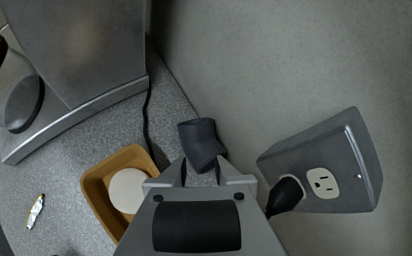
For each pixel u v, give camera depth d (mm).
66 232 190
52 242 166
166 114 336
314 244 206
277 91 168
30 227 149
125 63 232
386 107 74
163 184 107
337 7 74
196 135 266
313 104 137
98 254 198
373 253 94
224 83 240
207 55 240
